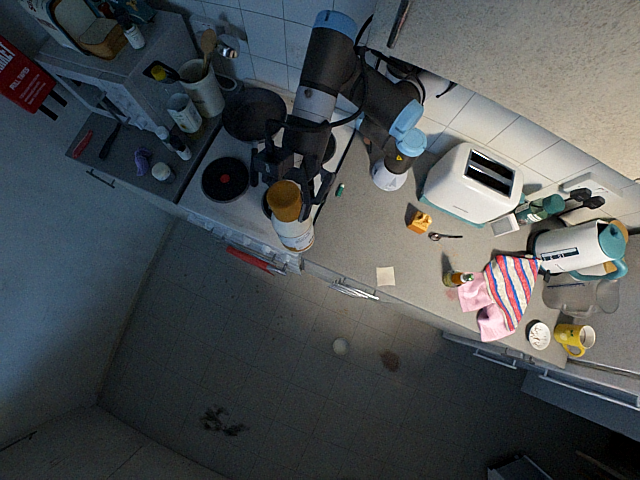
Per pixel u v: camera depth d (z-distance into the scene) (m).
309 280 1.646
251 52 0.703
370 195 0.787
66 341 1.089
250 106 0.831
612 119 0.237
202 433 1.464
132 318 1.560
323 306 1.623
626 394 0.598
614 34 0.179
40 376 0.971
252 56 0.718
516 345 0.728
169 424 1.462
